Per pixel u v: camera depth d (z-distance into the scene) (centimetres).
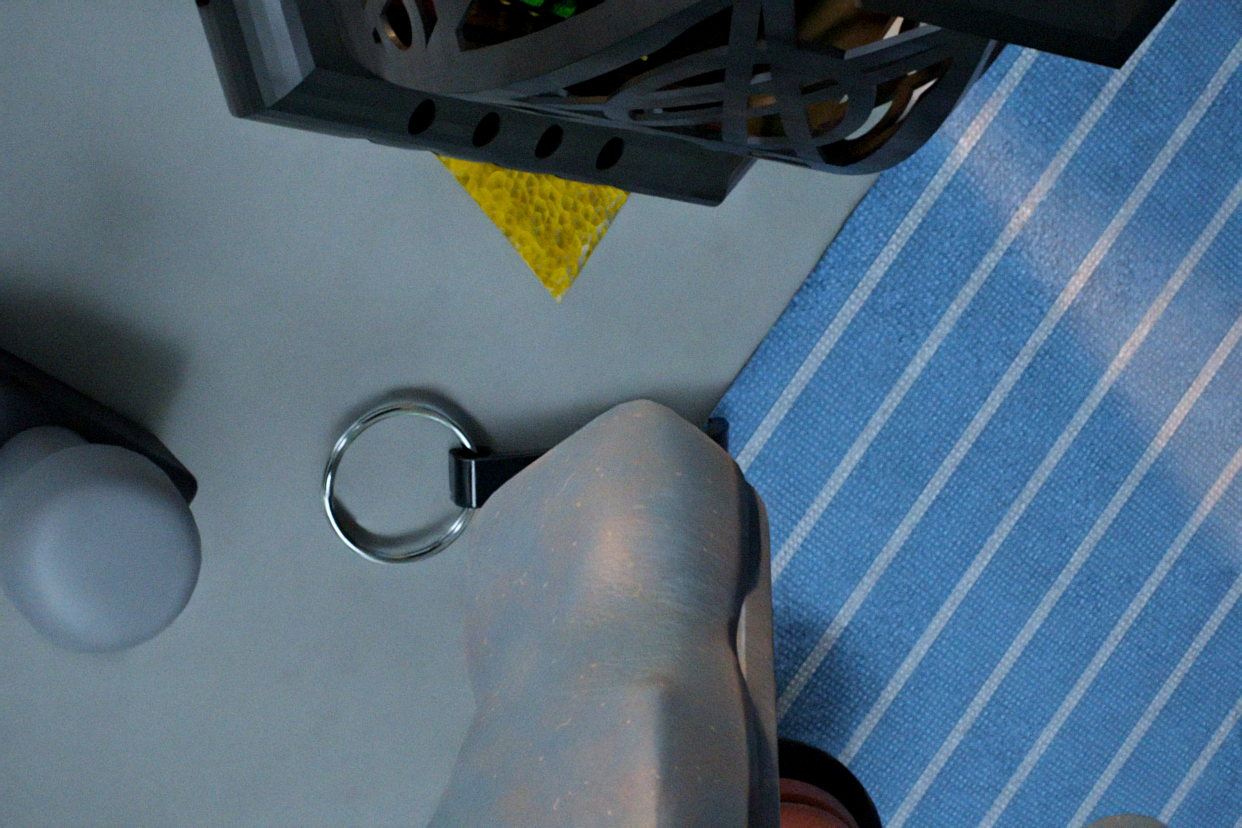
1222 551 60.3
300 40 31.7
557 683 17.7
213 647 50.2
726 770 17.1
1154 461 58.7
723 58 27.1
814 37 34.1
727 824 16.8
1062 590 58.6
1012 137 54.8
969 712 58.4
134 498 40.4
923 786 58.4
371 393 50.2
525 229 50.5
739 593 18.7
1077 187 55.8
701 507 18.8
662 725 16.9
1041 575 58.2
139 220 47.4
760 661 18.4
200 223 47.9
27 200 46.4
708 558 18.6
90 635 40.7
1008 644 58.3
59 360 47.4
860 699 57.0
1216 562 60.3
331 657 51.4
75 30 46.0
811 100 28.2
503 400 51.5
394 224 49.5
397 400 50.5
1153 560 59.5
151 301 47.9
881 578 56.4
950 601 57.3
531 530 19.1
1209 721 61.5
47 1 45.7
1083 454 57.8
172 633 49.8
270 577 50.4
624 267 51.8
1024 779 59.6
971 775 58.9
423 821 53.2
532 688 17.9
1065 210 55.9
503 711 18.0
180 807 50.8
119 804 50.3
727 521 19.0
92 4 46.0
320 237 49.0
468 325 50.7
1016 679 58.7
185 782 50.7
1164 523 59.3
